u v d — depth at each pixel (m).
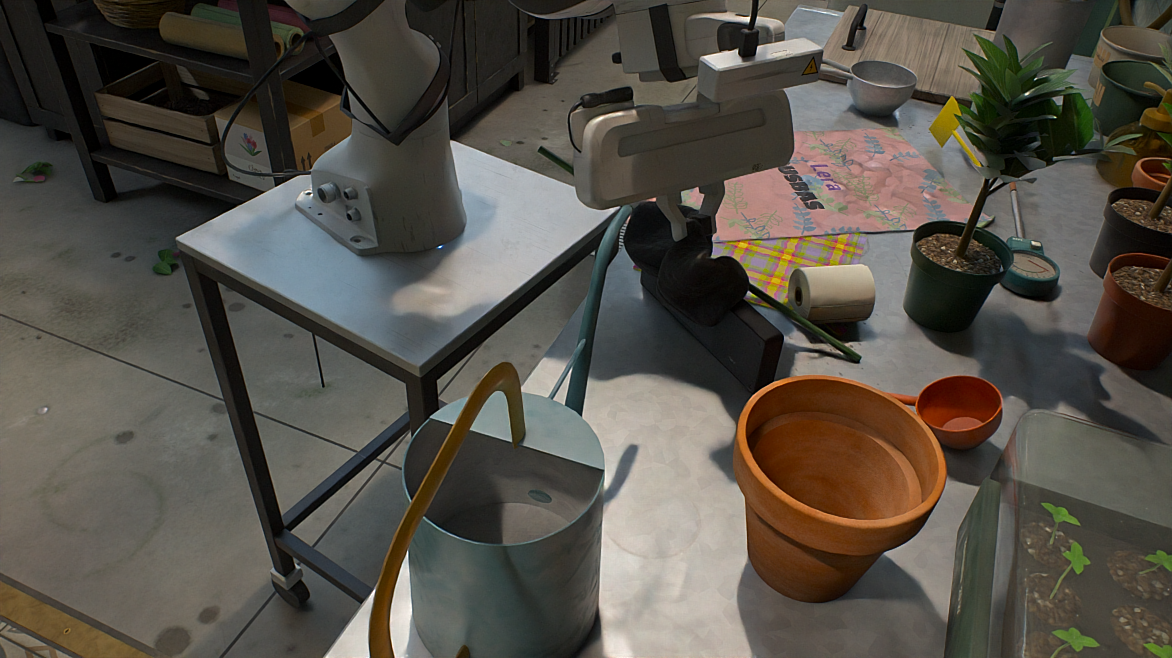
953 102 1.088
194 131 2.246
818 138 1.124
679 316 0.809
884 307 0.851
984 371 0.784
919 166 1.080
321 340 2.070
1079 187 1.062
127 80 2.382
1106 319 0.792
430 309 0.960
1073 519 0.556
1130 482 0.688
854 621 0.578
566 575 0.486
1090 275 0.913
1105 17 2.006
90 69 2.444
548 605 0.492
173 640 1.460
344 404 1.909
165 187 2.566
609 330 0.802
